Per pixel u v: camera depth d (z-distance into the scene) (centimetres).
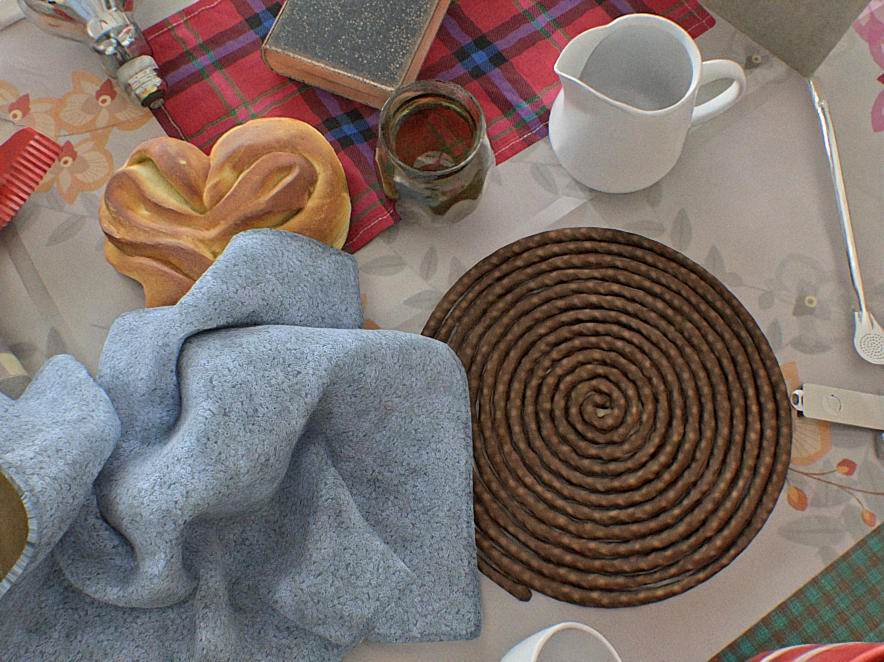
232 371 36.6
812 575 42.6
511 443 44.1
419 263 47.8
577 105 42.4
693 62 41.7
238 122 50.4
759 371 45.1
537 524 42.5
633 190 46.6
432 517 42.4
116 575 36.1
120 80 48.6
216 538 41.2
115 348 39.9
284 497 43.2
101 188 49.2
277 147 44.4
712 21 52.6
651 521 42.8
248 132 44.8
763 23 50.4
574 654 39.4
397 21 49.2
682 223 48.5
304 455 42.9
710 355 45.2
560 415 44.2
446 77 51.4
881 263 47.8
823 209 48.8
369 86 48.4
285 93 51.0
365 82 48.1
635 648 41.6
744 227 48.4
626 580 41.9
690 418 44.3
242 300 38.9
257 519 42.9
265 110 50.7
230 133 44.9
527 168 49.6
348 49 48.7
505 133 50.2
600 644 38.2
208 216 43.6
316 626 39.0
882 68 51.5
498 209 48.8
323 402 41.2
